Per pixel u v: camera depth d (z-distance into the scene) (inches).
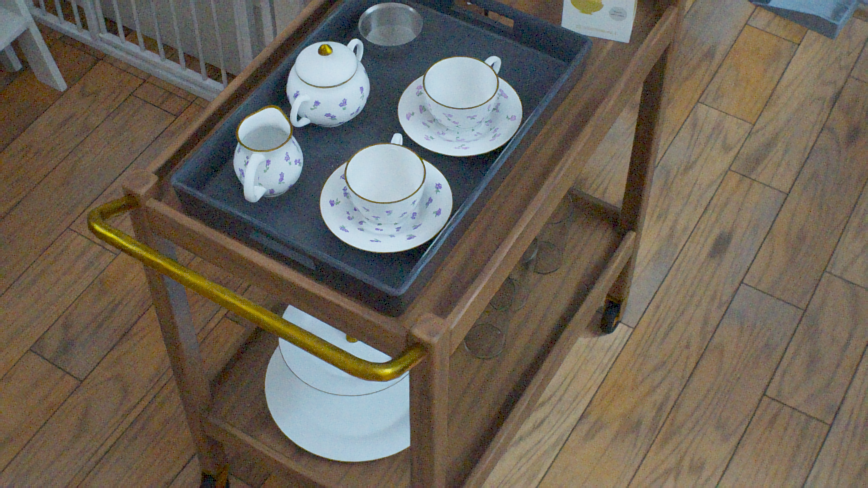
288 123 56.72
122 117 103.11
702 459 80.75
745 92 103.05
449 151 58.68
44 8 110.06
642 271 91.20
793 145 98.97
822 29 107.07
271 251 55.79
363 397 72.37
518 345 74.71
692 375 85.12
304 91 59.10
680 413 83.16
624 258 78.77
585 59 62.06
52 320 89.71
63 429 83.64
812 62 105.25
